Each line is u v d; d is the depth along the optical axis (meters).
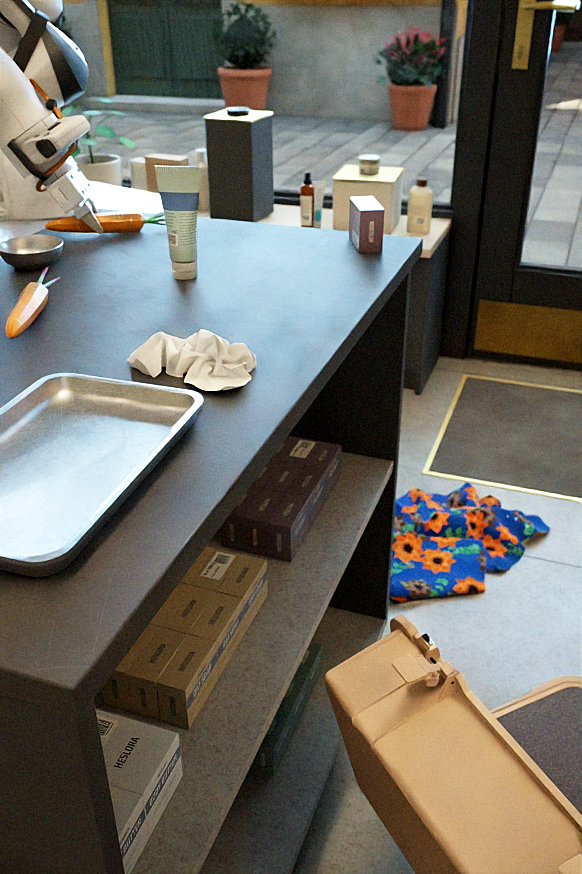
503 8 2.232
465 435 2.284
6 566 0.529
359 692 0.967
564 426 2.324
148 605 0.522
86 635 0.486
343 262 1.087
